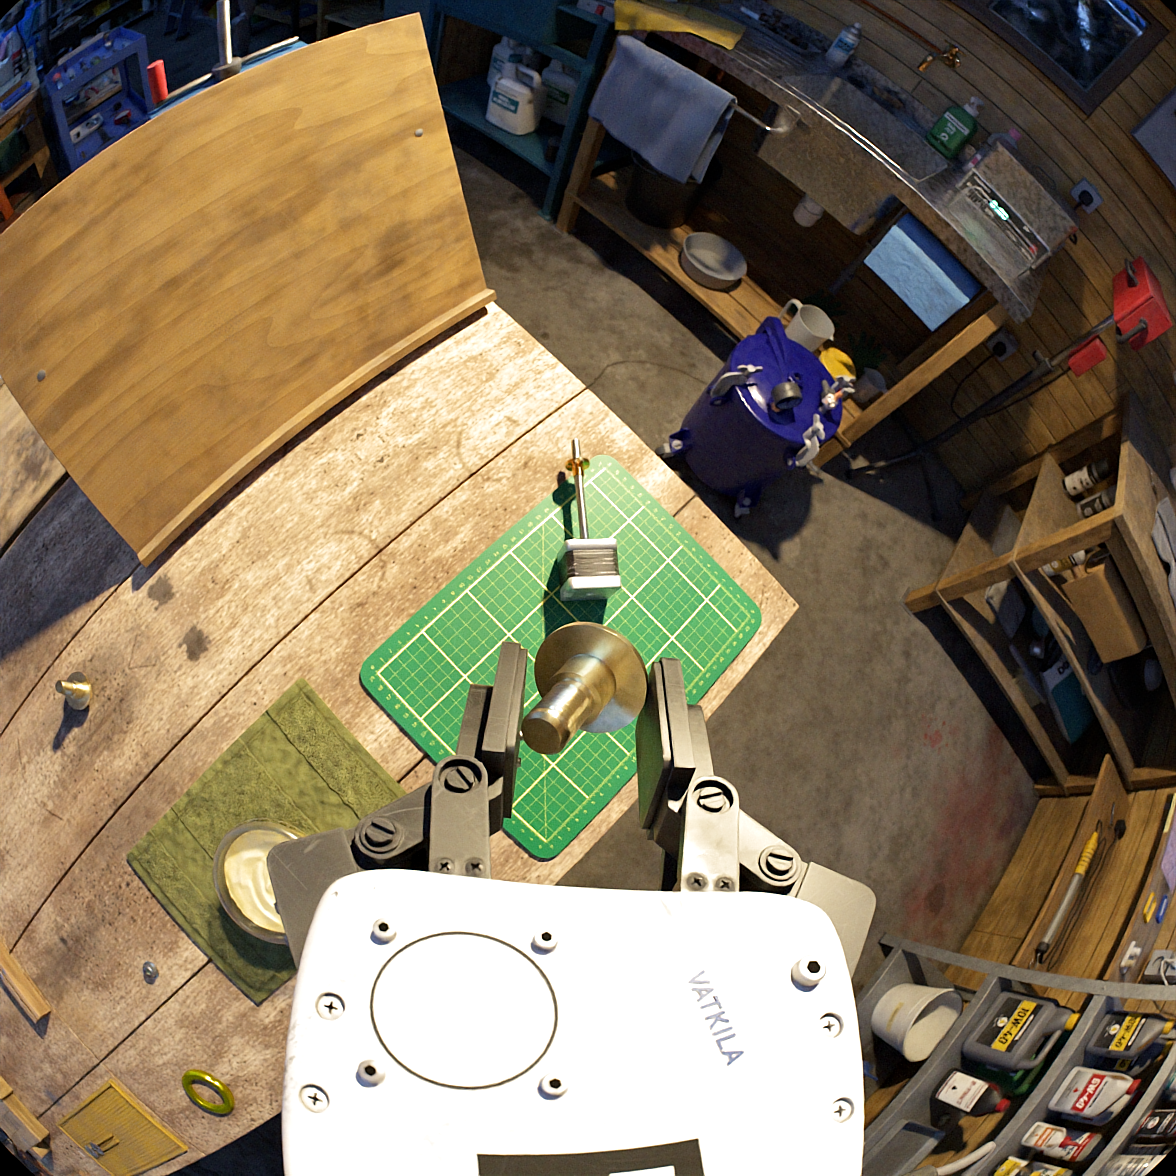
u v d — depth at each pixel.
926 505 1.819
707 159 1.157
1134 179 0.662
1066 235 0.814
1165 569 0.911
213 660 0.424
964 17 0.671
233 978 0.348
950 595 1.501
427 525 0.499
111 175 0.223
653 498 0.552
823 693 1.535
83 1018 0.272
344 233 0.409
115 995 0.301
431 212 0.457
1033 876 1.404
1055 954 1.000
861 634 1.614
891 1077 1.153
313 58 0.276
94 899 0.329
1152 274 0.752
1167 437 1.067
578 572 0.471
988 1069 0.789
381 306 0.482
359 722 0.444
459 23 1.387
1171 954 0.607
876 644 1.619
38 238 0.202
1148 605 0.939
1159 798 1.089
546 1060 0.066
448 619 0.480
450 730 0.457
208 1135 0.270
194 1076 0.292
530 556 0.510
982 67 0.778
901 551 1.734
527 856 0.447
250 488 0.467
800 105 0.898
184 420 0.392
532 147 1.602
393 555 0.485
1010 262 0.863
